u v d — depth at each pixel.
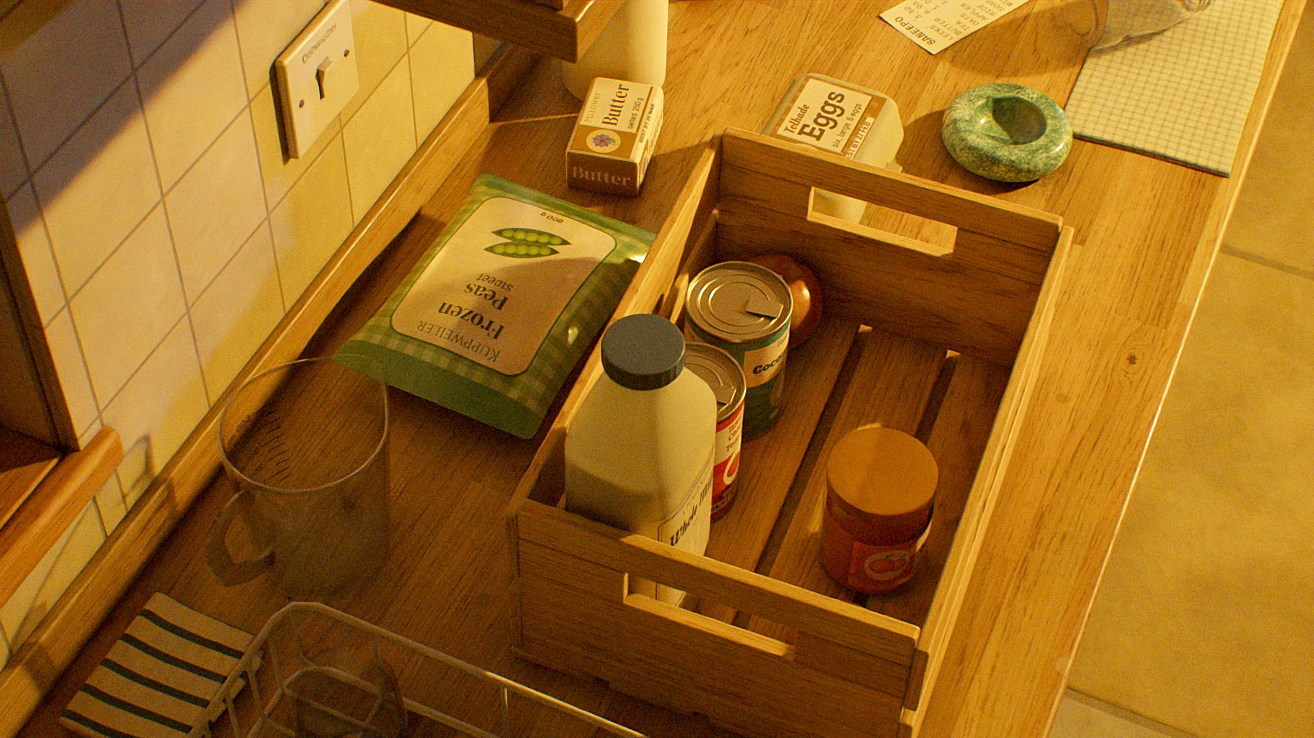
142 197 1.182
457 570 1.327
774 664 1.173
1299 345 2.743
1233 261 2.855
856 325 1.479
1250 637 2.405
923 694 1.182
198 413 1.337
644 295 1.314
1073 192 1.599
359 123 1.428
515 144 1.623
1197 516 2.532
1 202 1.055
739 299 1.347
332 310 1.467
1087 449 1.412
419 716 1.254
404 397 1.431
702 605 1.301
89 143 1.111
